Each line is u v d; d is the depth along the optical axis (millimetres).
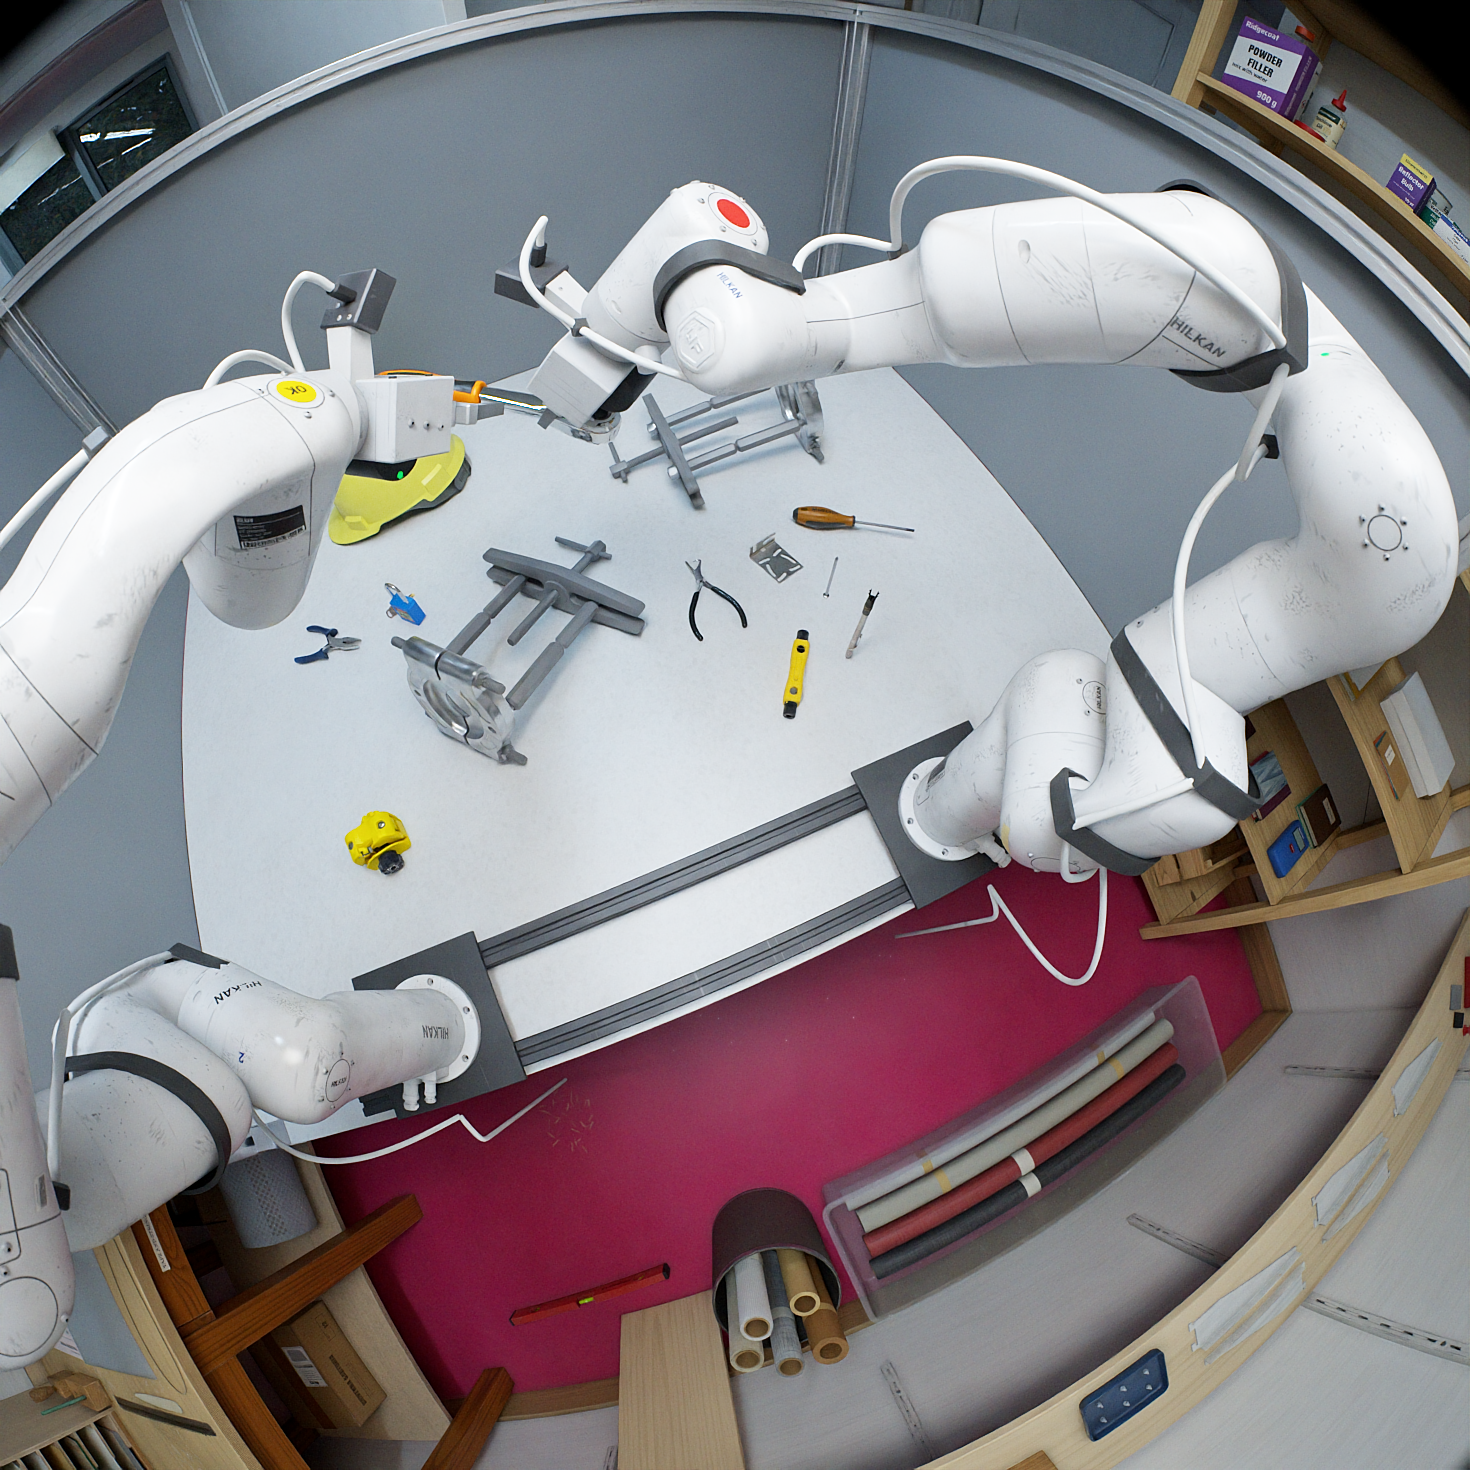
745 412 914
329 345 269
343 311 251
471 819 703
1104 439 624
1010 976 1352
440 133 455
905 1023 1325
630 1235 1172
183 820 695
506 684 757
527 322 864
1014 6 499
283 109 279
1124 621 749
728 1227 1058
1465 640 483
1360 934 903
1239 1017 1284
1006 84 342
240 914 661
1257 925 1276
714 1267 958
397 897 674
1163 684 273
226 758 728
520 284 317
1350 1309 276
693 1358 905
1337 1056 842
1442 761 528
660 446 887
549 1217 1181
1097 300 151
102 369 456
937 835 631
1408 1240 283
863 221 774
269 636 790
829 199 762
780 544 823
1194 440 490
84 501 115
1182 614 236
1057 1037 1302
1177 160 256
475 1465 702
